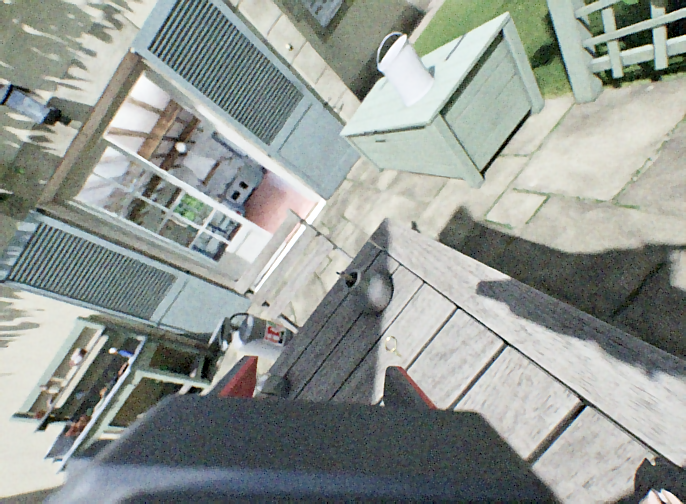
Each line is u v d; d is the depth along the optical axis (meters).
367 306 0.458
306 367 0.547
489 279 0.344
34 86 1.899
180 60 2.105
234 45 2.203
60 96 1.964
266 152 2.612
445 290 0.386
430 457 0.053
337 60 4.119
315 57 2.499
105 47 1.956
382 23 4.163
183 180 9.531
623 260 0.784
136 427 0.053
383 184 2.215
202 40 2.120
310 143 2.737
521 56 1.158
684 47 0.822
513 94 1.241
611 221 0.857
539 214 1.052
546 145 1.196
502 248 1.097
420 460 0.051
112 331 2.647
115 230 2.554
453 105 1.141
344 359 0.474
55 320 2.508
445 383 0.318
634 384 0.208
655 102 0.942
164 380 2.875
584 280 0.830
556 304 0.274
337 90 2.684
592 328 0.243
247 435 0.053
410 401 0.095
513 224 1.116
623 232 0.818
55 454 2.493
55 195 2.316
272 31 2.300
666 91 0.933
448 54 1.297
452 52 1.258
